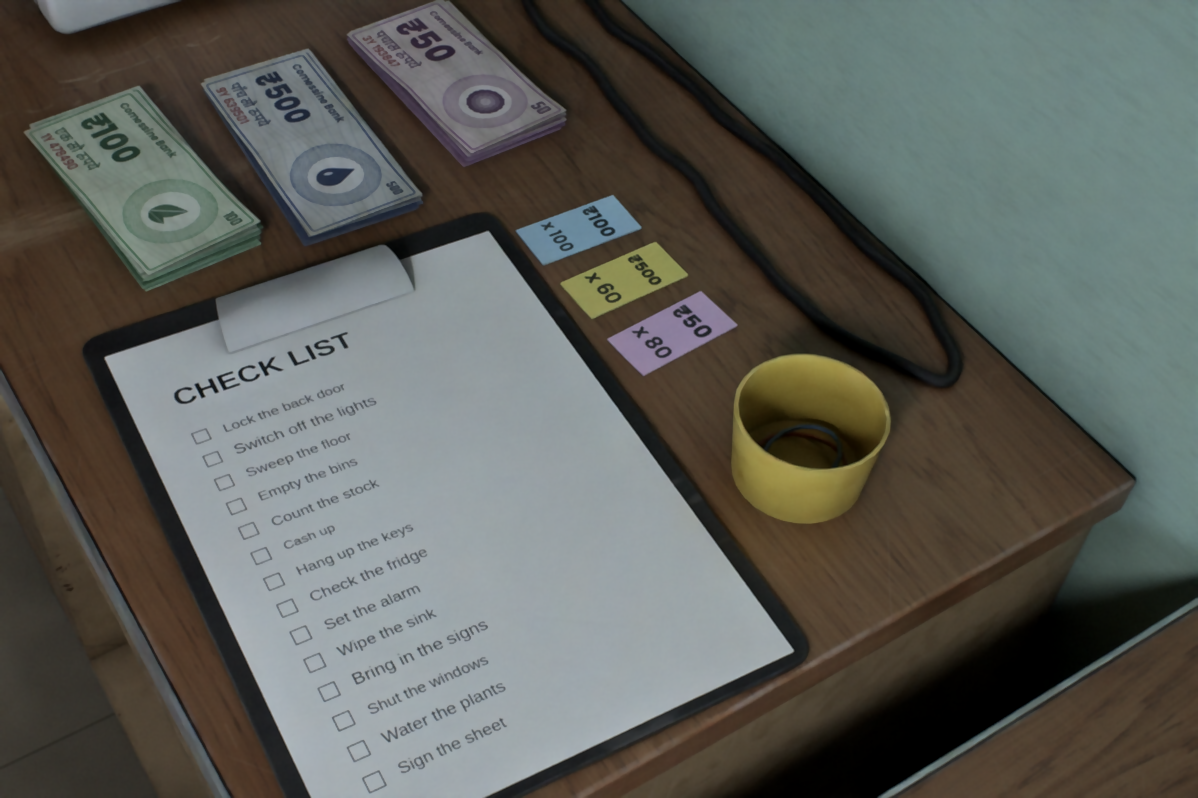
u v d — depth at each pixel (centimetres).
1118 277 71.2
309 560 69.0
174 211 82.4
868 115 82.3
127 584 68.2
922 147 79.5
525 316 79.6
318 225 82.7
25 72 91.2
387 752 63.0
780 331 80.4
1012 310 78.5
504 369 77.1
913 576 70.6
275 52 93.6
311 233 82.3
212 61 92.7
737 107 92.8
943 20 74.4
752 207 86.6
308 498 71.2
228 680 65.3
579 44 95.7
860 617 69.0
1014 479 74.7
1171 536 75.1
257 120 88.3
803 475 69.0
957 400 77.9
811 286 82.7
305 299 78.3
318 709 64.2
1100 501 74.2
